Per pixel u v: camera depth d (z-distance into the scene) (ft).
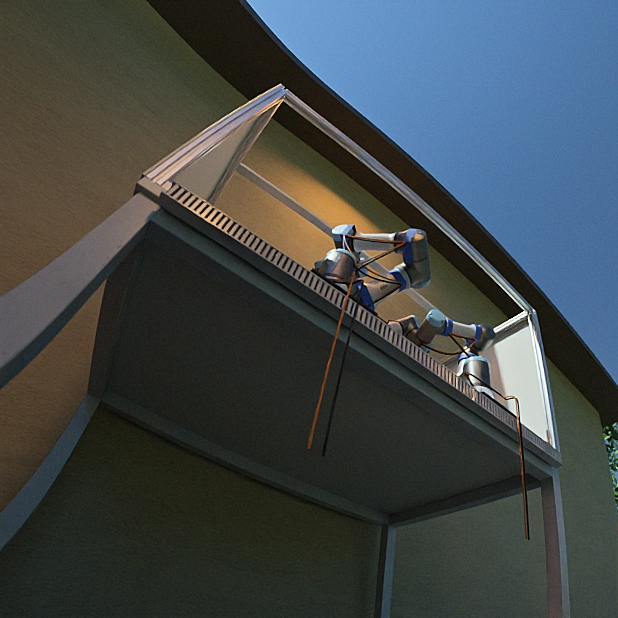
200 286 2.329
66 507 2.959
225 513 4.286
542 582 8.844
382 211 9.898
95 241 1.453
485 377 4.040
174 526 3.737
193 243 1.892
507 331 6.017
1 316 1.131
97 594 2.894
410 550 6.269
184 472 4.075
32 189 3.661
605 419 18.375
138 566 3.257
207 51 6.628
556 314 13.157
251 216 6.298
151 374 3.149
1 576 2.550
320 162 8.633
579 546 11.105
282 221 6.876
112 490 3.338
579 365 15.265
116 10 5.565
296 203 4.399
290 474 4.747
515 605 7.733
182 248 1.890
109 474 3.369
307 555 4.896
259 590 4.194
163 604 3.288
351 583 5.206
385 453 4.135
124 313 2.444
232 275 2.079
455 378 3.144
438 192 9.739
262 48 6.578
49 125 4.062
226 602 3.822
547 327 13.698
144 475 3.677
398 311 8.621
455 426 3.335
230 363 3.002
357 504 5.395
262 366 3.025
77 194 3.979
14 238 3.379
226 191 6.008
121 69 5.152
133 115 4.986
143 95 5.265
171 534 3.674
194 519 3.956
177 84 5.918
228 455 4.252
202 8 6.167
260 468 4.511
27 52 4.263
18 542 2.662
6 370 1.123
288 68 6.888
